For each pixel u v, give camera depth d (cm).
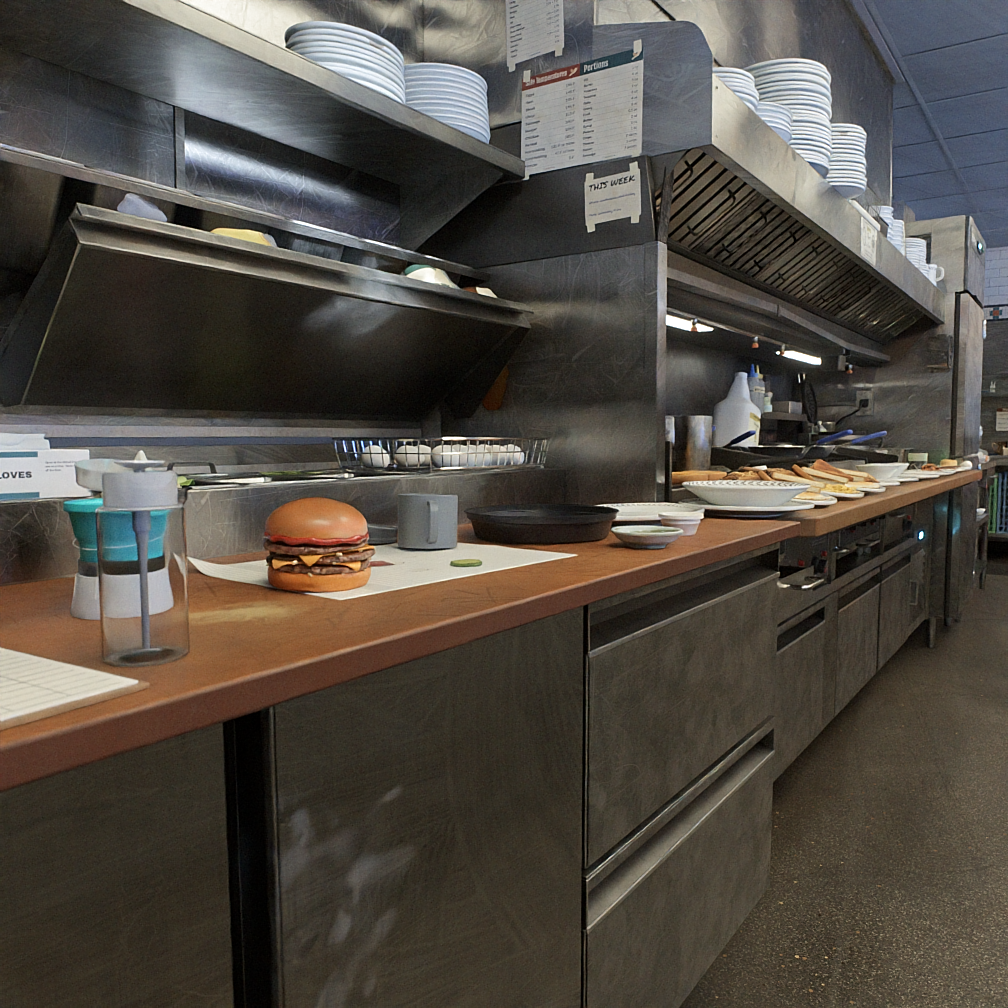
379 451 150.7
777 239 232.8
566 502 173.7
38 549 86.8
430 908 72.2
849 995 154.0
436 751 72.0
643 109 161.1
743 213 208.0
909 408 407.1
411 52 187.7
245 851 61.0
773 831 220.2
